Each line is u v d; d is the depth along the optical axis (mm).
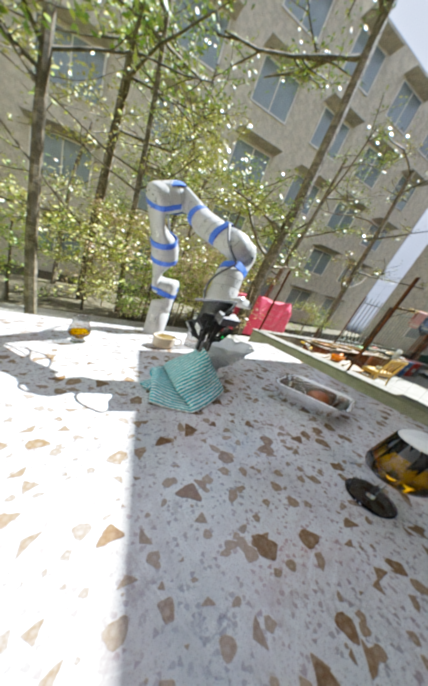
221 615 203
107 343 803
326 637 206
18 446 320
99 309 4467
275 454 436
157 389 527
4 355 554
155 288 959
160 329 1053
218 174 3885
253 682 172
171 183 592
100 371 591
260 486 353
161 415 470
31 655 161
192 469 354
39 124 1794
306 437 520
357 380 2076
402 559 294
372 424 674
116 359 689
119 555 228
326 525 315
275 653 189
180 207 634
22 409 392
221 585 224
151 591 208
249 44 3181
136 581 212
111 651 170
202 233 565
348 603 234
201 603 208
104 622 183
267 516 307
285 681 176
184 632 188
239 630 197
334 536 302
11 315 849
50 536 229
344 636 209
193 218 571
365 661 197
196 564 236
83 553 222
